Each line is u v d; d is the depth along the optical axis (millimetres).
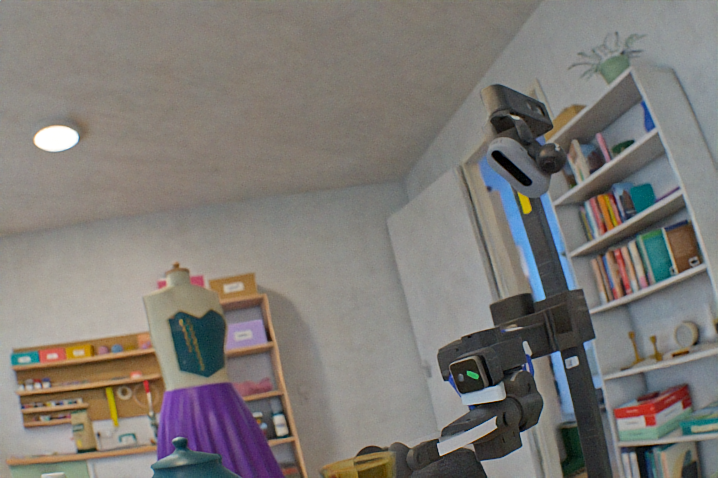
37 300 3727
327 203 4599
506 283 3561
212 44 2470
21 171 3008
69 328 3732
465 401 638
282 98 3110
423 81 3283
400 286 4509
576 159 2344
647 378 2280
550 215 6240
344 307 4336
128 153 3226
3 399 3392
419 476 714
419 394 4238
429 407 4220
